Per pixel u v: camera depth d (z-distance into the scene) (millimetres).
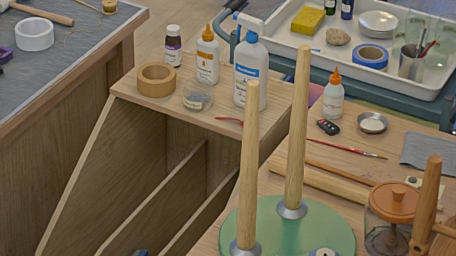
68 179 2938
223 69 2789
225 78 2752
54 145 2815
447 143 2509
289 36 2929
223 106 2643
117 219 2934
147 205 2750
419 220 1814
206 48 2663
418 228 1825
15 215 2743
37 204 2827
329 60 2757
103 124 2698
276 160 2400
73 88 2739
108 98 2715
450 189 2374
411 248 1856
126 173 2899
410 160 2441
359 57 2758
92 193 2755
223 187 2808
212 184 3067
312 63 2796
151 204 2771
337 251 2167
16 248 2796
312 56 2781
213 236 2233
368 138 2535
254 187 2055
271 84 2730
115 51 2882
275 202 2296
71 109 2840
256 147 2001
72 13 2837
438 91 2672
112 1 2838
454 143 2509
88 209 2761
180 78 2750
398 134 2550
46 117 2737
